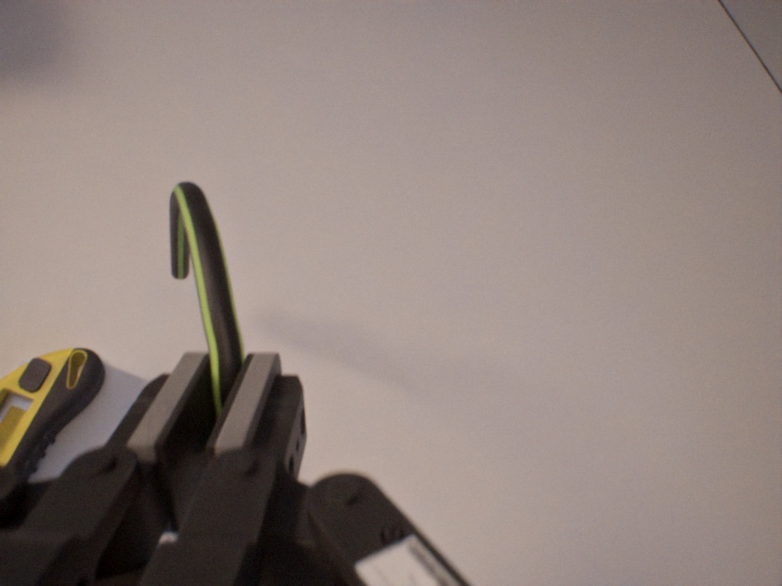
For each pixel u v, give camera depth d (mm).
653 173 440
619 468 337
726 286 416
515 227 384
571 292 376
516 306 361
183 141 342
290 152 359
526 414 334
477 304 353
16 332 278
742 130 491
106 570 106
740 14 547
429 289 348
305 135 367
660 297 395
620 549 318
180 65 362
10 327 278
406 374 324
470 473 312
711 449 359
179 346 296
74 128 326
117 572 107
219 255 142
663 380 369
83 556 88
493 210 384
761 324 411
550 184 407
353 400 310
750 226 448
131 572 108
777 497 359
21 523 99
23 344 277
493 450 321
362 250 346
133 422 124
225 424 117
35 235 298
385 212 361
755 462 365
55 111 327
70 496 98
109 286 298
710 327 397
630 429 349
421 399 321
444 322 343
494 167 399
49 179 311
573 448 334
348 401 309
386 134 384
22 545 82
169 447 115
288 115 369
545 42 464
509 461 321
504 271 368
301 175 355
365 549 88
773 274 434
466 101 416
